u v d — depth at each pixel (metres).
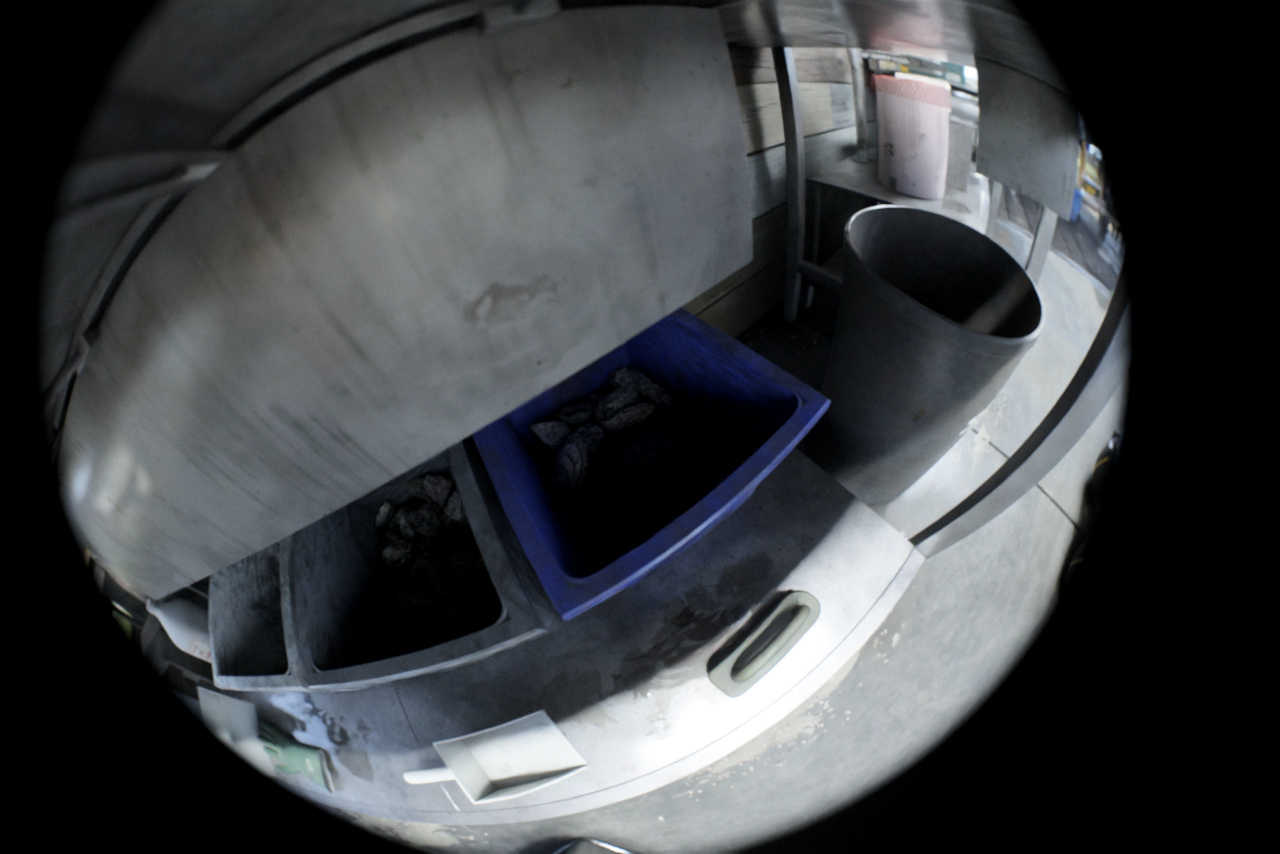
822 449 0.604
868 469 0.464
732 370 0.396
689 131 0.206
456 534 0.472
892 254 0.503
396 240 0.155
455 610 0.338
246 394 0.136
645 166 0.205
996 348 0.186
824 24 0.218
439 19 0.102
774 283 1.009
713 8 0.158
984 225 0.720
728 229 0.270
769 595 0.322
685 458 0.490
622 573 0.232
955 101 0.522
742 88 0.601
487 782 0.135
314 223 0.128
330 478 0.190
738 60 0.558
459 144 0.148
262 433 0.150
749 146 0.692
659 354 0.555
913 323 0.288
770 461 0.267
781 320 1.043
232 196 0.095
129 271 0.061
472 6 0.105
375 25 0.087
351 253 0.145
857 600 0.255
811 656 0.224
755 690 0.217
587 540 0.446
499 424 0.488
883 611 0.219
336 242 0.138
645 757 0.172
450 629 0.301
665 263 0.252
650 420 0.585
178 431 0.108
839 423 0.516
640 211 0.220
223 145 0.078
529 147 0.166
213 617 0.165
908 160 0.519
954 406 0.270
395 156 0.135
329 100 0.103
